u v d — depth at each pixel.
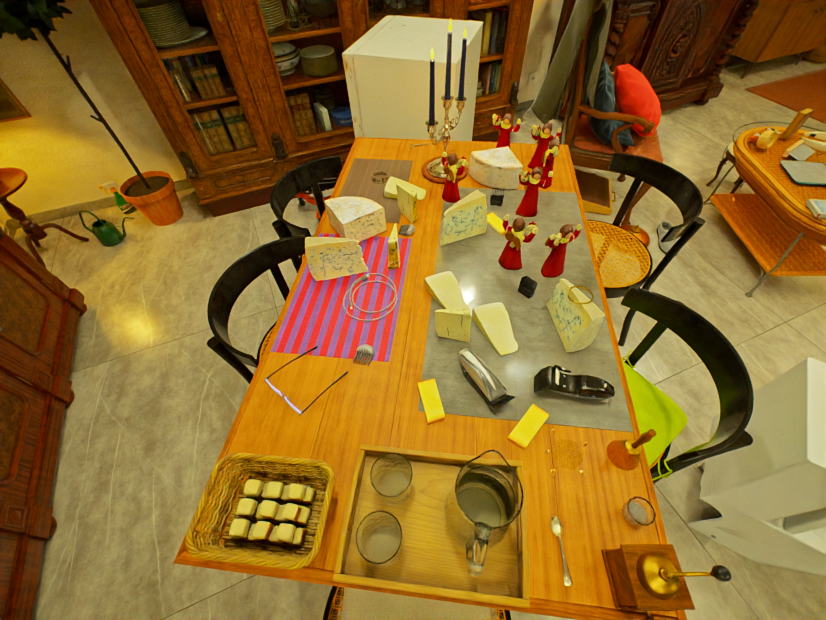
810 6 3.291
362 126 1.778
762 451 0.980
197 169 2.245
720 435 0.843
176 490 1.467
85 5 1.897
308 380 0.901
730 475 1.063
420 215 1.280
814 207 1.626
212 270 2.210
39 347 1.638
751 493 1.005
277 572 0.671
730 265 2.155
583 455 0.781
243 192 2.450
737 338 1.849
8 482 1.283
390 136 1.778
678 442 1.544
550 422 0.824
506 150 1.356
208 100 2.071
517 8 2.316
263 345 1.328
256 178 2.440
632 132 2.215
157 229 2.452
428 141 1.584
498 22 2.409
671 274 2.120
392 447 0.760
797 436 0.887
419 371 0.910
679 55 2.861
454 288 1.043
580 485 0.746
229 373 1.783
